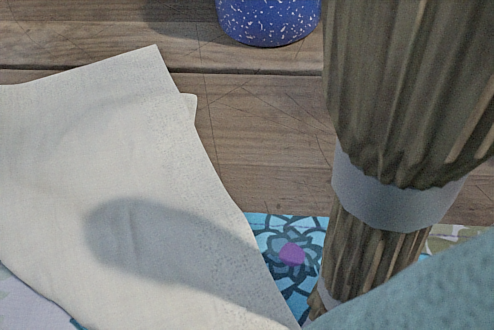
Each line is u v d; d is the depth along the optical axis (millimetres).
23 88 293
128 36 324
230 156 249
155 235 206
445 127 72
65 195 223
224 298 195
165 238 205
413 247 121
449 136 72
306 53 300
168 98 271
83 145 248
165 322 185
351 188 102
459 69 62
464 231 210
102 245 201
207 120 267
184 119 261
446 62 61
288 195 230
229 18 297
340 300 153
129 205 226
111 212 219
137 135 255
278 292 197
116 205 225
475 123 69
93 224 209
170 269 198
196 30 324
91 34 329
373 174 95
